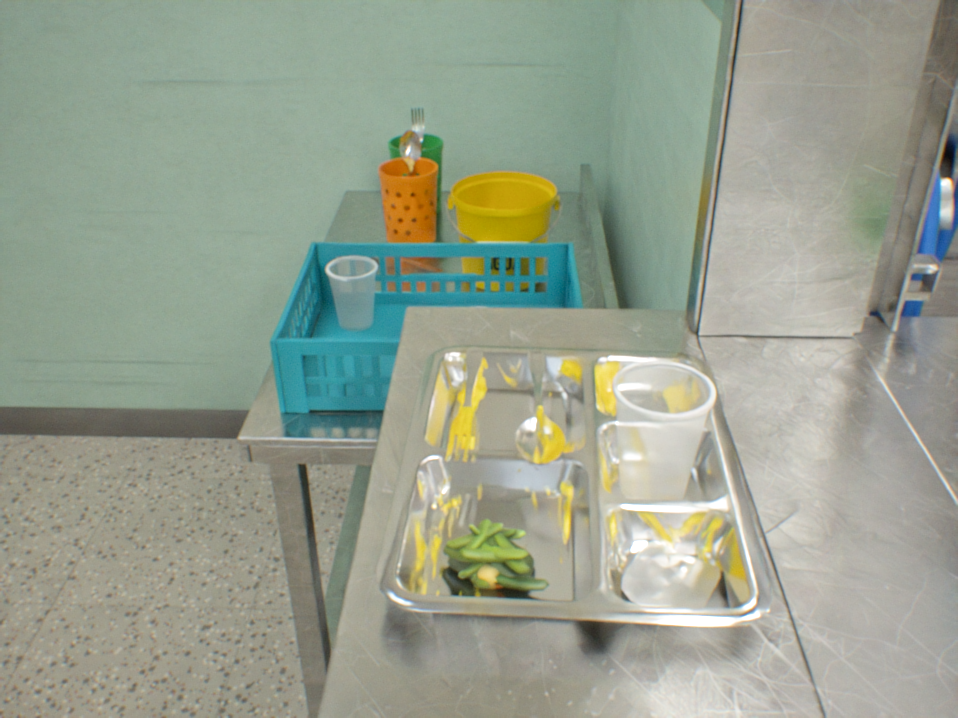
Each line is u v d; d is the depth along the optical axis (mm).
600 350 849
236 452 2247
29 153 1936
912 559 656
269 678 1667
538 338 928
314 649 1375
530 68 1809
